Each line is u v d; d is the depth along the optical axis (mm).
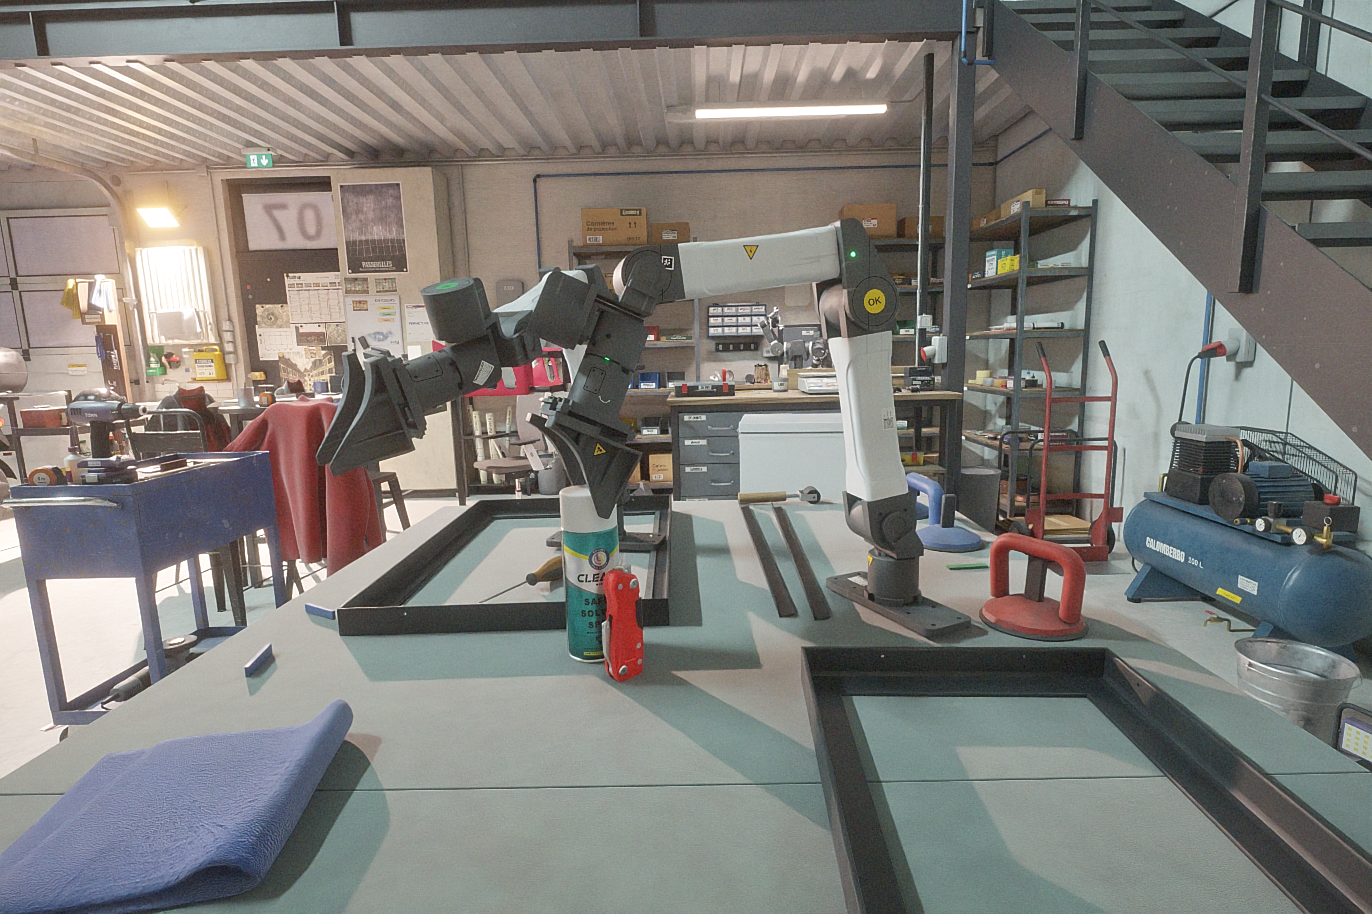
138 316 5695
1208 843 448
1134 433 3829
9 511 5531
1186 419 3415
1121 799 494
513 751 572
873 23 3588
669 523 1176
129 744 594
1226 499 2535
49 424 4232
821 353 4974
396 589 963
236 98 4194
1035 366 4946
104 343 5530
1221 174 1992
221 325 5763
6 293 5693
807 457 3043
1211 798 486
